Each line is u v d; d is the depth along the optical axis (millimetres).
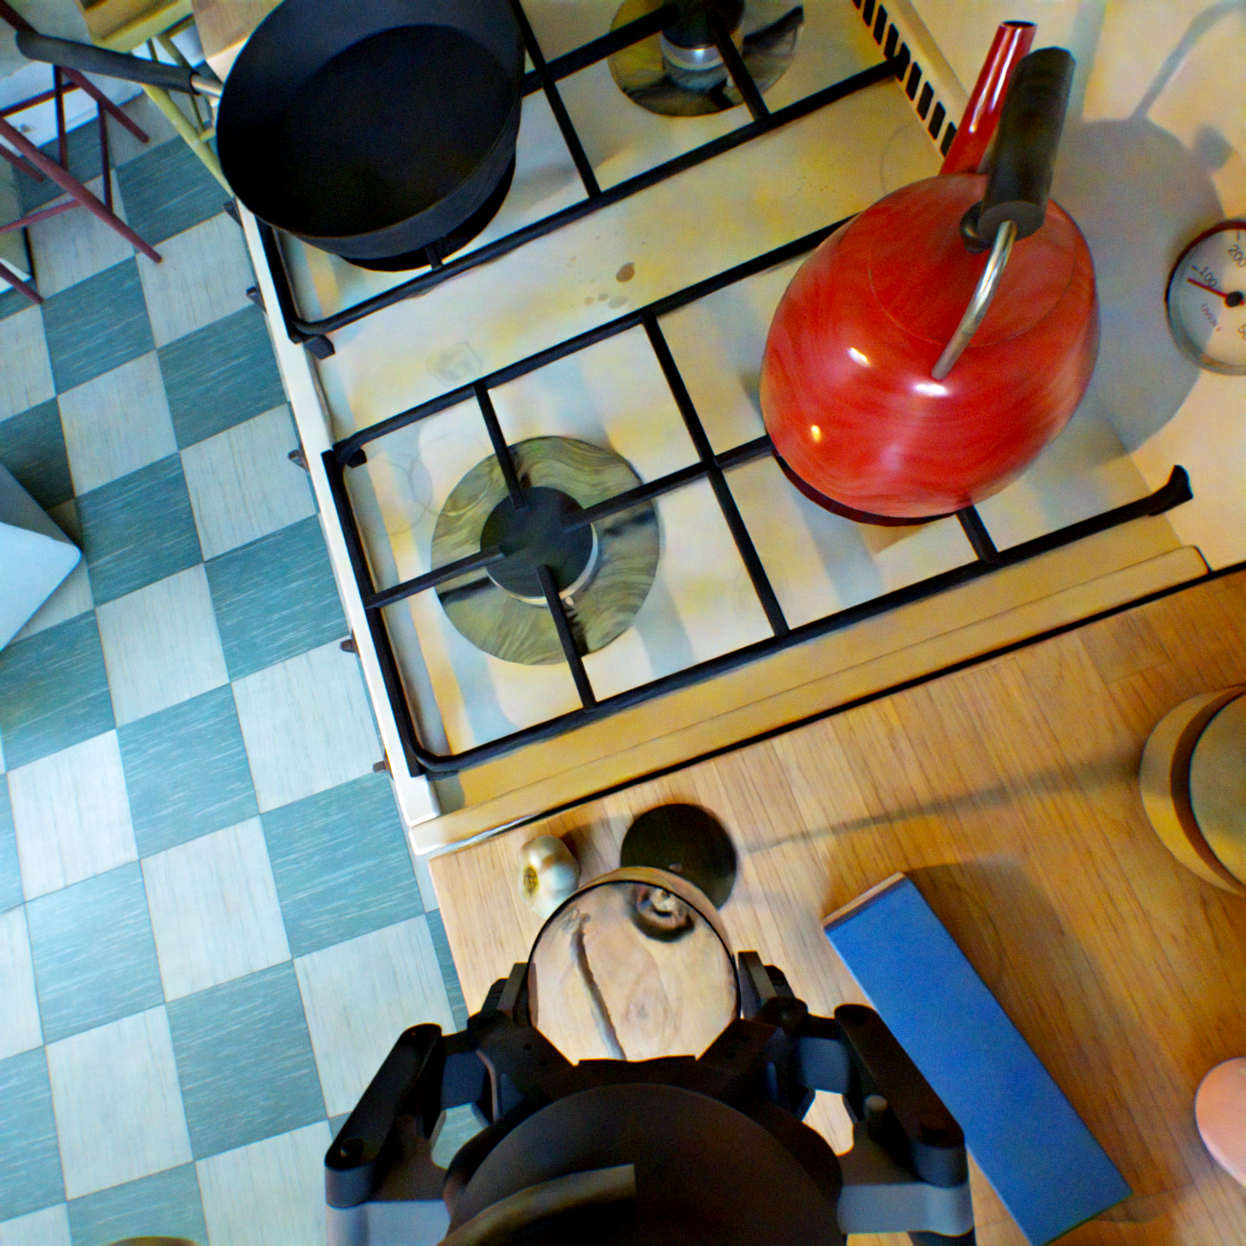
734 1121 121
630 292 560
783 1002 198
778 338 422
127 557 1666
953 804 424
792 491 507
